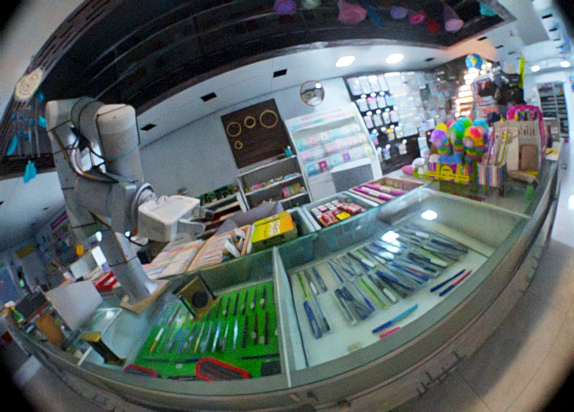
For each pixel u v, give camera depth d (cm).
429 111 272.5
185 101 176.0
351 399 24.4
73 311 34.3
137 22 158.0
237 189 250.6
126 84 212.8
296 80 236.0
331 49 161.4
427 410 30.3
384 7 207.2
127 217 26.0
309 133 273.1
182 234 229.5
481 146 52.0
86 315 40.1
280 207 192.1
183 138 252.1
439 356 25.7
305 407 23.7
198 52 205.6
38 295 43.7
